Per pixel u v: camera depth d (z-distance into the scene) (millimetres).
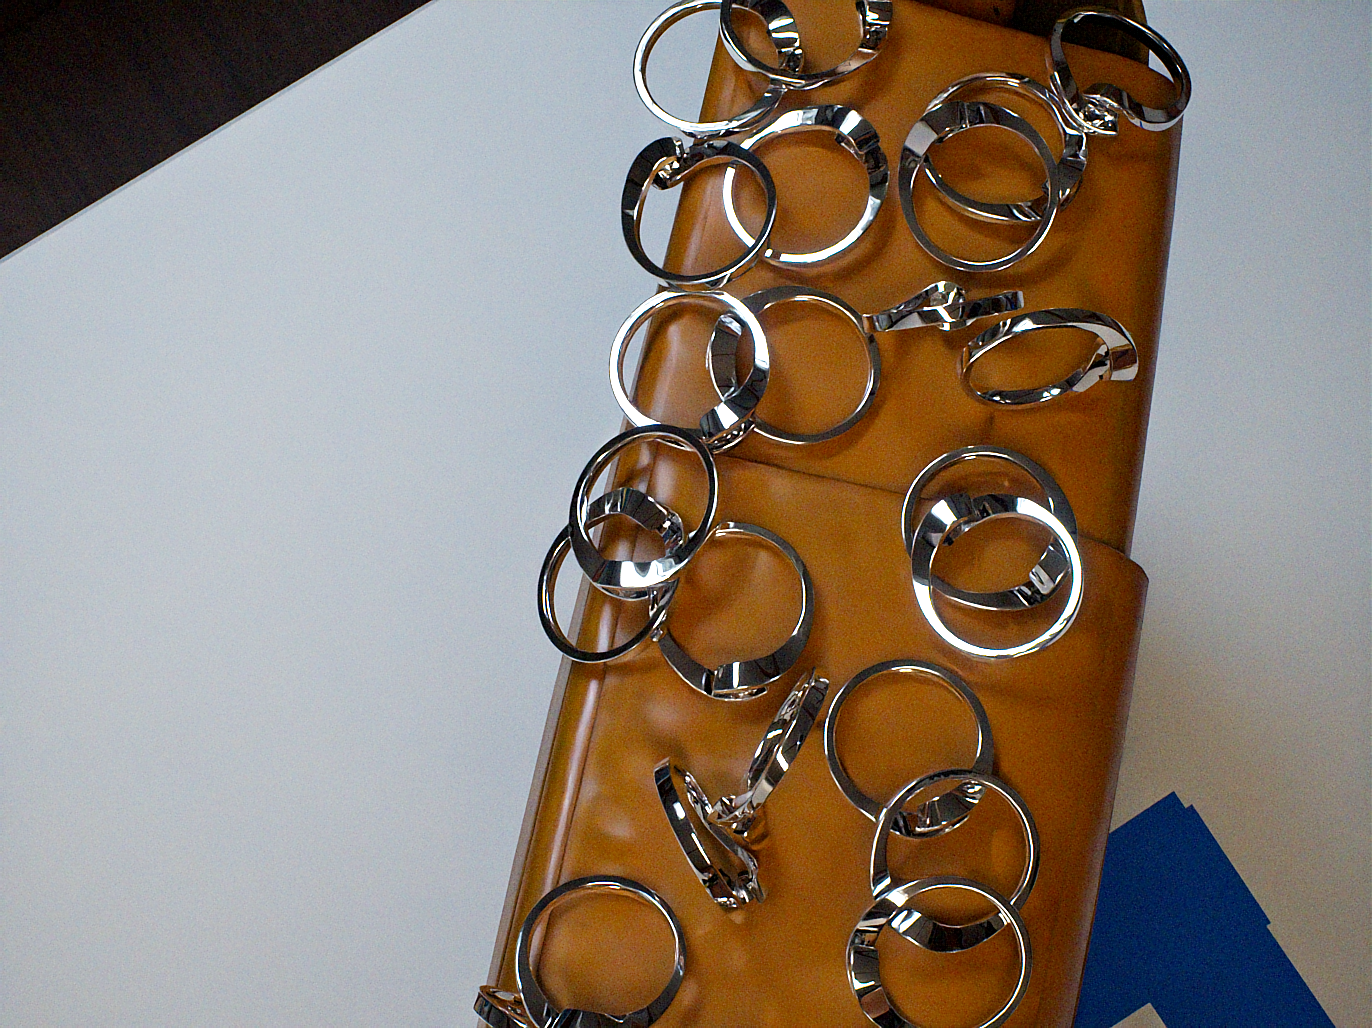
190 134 1538
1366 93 618
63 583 595
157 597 594
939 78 419
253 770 586
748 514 402
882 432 407
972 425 408
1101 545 404
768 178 408
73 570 595
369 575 595
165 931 579
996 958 390
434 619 593
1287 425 602
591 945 389
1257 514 597
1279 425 602
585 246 610
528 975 382
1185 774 586
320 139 615
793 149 416
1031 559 401
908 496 400
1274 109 617
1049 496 399
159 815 584
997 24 431
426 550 596
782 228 414
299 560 596
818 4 421
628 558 403
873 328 395
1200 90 618
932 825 386
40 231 1526
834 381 409
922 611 394
